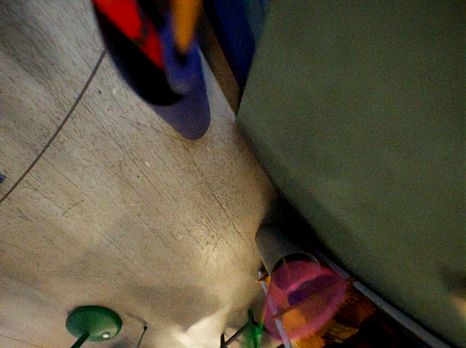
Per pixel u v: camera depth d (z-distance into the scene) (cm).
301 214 82.3
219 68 75.7
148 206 100.9
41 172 93.3
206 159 89.9
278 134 48.9
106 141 86.6
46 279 123.9
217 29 68.0
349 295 76.5
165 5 45.9
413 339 72.0
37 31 73.7
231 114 81.9
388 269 45.7
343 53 22.4
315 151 37.9
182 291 132.2
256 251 116.5
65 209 101.7
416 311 50.9
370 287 67.9
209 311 143.1
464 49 15.9
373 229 38.5
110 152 88.6
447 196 22.5
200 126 69.4
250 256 118.3
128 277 124.9
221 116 82.2
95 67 76.3
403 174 24.6
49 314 138.9
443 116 18.5
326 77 25.7
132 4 38.3
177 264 120.4
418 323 56.1
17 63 77.3
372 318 84.6
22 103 82.0
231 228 108.2
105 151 88.4
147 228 107.3
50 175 93.8
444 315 41.6
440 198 23.2
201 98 52.7
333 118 28.4
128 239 110.7
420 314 50.4
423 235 29.0
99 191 97.0
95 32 72.8
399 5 17.3
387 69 19.7
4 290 127.0
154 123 83.2
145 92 55.8
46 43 74.7
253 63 40.2
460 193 21.4
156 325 149.5
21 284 125.2
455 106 17.6
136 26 39.9
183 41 23.2
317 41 24.4
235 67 70.4
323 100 28.2
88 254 115.4
